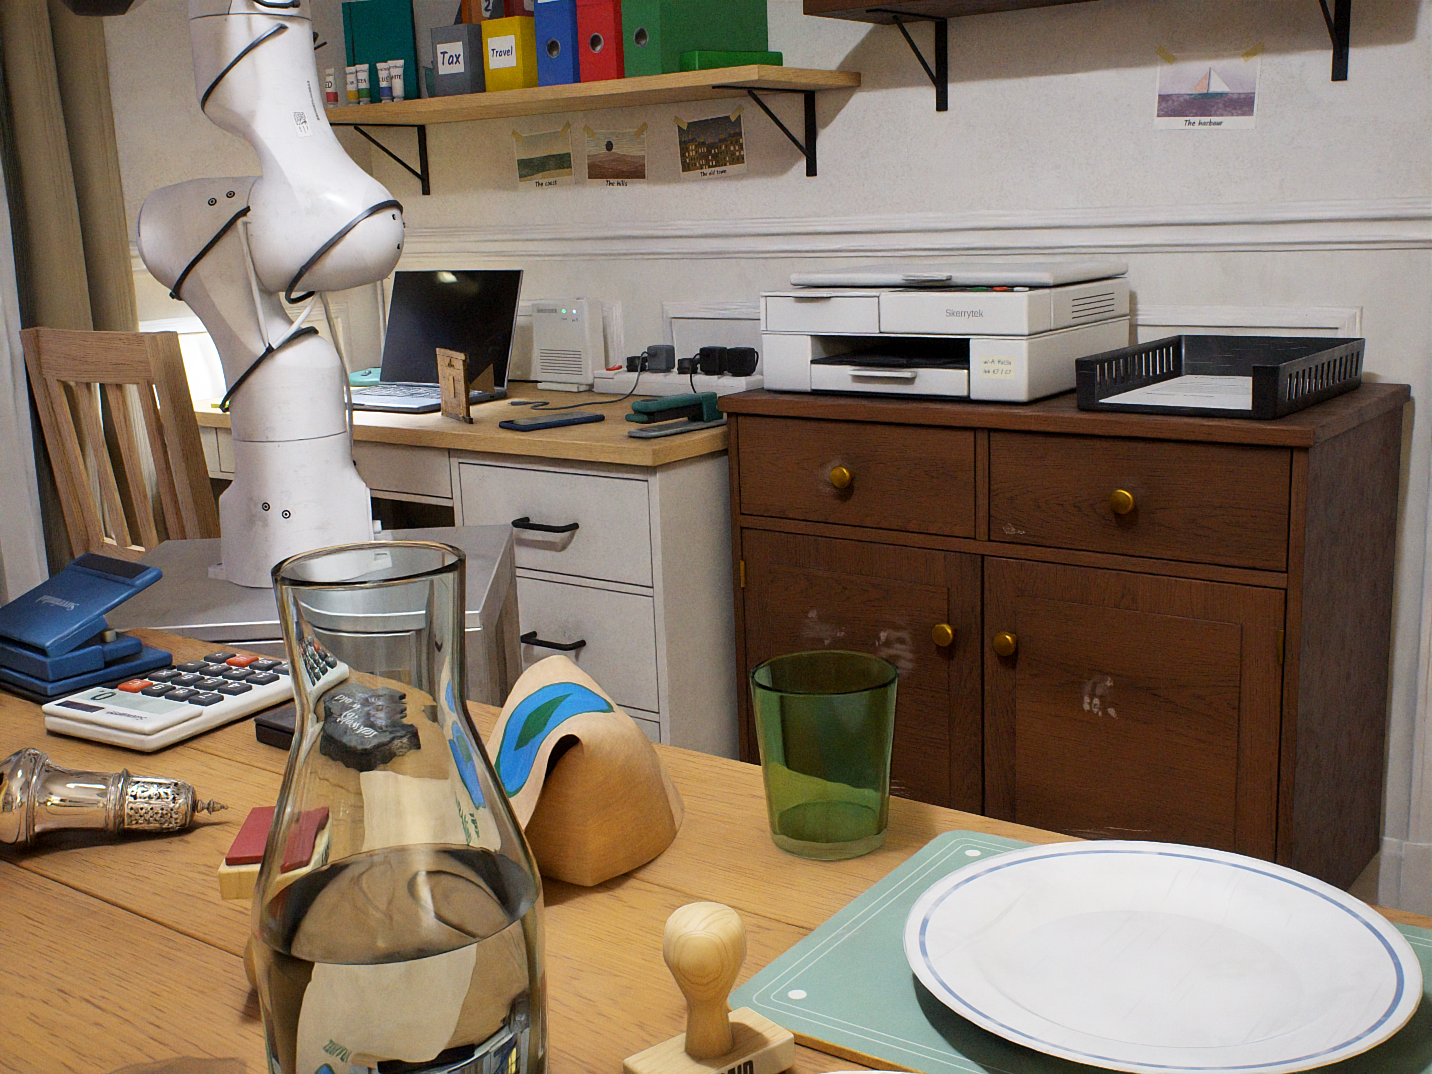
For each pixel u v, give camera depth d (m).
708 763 0.924
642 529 2.233
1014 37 2.363
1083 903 0.694
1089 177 2.334
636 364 2.770
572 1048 0.617
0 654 1.125
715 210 2.757
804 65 2.591
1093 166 2.327
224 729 1.020
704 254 2.783
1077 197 2.352
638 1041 0.621
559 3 2.512
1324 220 2.129
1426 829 2.204
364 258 1.451
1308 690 1.872
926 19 2.391
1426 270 2.081
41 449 2.658
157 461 2.329
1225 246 2.228
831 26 2.547
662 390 2.724
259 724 0.995
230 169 2.991
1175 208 2.256
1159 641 1.928
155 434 2.308
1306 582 1.822
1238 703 1.883
